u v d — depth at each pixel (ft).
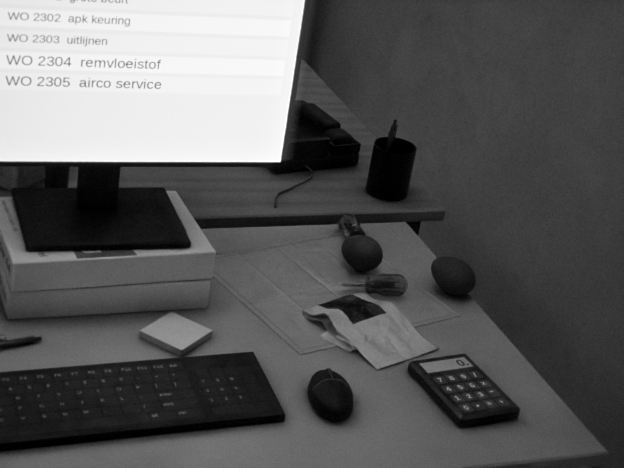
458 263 6.860
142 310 6.320
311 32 14.346
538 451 5.745
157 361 5.816
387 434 5.695
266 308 6.528
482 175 10.845
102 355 5.938
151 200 6.633
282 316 6.479
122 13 5.813
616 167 9.066
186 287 6.341
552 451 5.760
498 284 10.658
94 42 5.840
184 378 5.743
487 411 5.856
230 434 5.530
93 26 5.802
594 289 9.368
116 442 5.369
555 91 9.761
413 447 5.635
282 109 6.294
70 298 6.149
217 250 7.020
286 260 7.023
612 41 9.065
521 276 10.311
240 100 6.202
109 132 6.077
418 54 11.889
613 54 9.059
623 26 8.941
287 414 5.723
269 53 6.127
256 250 7.079
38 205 6.402
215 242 7.101
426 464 5.538
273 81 6.206
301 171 8.131
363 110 13.093
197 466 5.301
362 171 8.267
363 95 13.080
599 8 9.200
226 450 5.425
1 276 6.210
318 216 7.623
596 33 9.242
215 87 6.129
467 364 6.197
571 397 9.701
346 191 7.955
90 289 6.162
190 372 5.787
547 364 9.997
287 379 5.976
